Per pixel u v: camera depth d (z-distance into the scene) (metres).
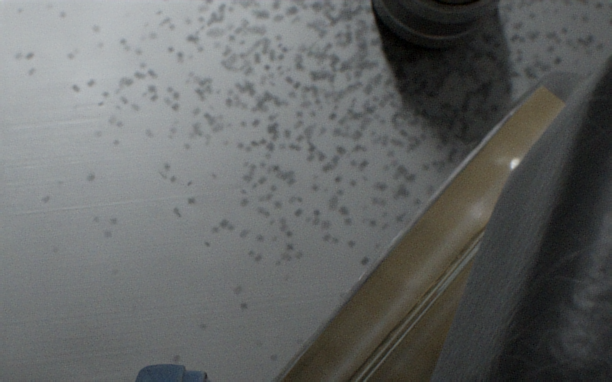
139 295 0.285
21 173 0.290
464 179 0.175
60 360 0.281
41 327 0.282
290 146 0.295
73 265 0.286
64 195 0.290
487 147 0.178
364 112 0.298
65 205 0.289
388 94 0.299
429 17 0.286
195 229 0.289
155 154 0.293
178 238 0.289
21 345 0.281
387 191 0.294
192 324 0.284
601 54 0.304
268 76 0.299
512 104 0.300
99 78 0.297
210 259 0.288
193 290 0.286
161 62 0.298
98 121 0.294
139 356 0.282
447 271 0.171
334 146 0.296
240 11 0.302
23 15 0.299
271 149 0.295
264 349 0.284
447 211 0.173
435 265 0.171
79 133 0.293
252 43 0.300
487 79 0.301
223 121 0.296
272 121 0.296
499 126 0.299
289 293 0.287
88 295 0.285
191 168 0.293
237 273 0.287
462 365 0.051
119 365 0.281
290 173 0.293
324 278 0.288
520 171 0.057
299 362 0.174
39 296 0.284
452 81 0.301
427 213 0.172
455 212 0.173
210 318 0.285
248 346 0.284
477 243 0.159
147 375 0.174
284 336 0.285
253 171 0.293
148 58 0.298
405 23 0.294
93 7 0.301
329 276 0.288
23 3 0.300
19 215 0.288
